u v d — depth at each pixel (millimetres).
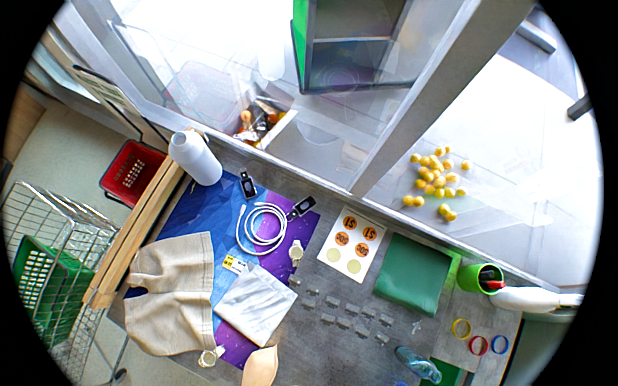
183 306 663
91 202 1631
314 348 654
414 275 709
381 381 632
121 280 689
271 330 656
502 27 240
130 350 1380
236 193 768
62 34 721
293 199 769
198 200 759
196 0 2201
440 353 653
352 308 680
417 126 447
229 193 768
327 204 768
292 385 625
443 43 343
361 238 740
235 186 775
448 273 717
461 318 681
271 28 2103
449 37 317
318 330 667
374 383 630
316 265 716
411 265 717
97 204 1629
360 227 749
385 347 657
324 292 696
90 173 1691
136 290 679
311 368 639
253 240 725
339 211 762
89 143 1758
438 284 700
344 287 701
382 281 694
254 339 647
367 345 658
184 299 659
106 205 1629
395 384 629
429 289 697
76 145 1751
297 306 684
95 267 1392
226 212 751
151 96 1023
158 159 1368
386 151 562
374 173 680
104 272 626
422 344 660
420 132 457
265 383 467
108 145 1756
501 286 574
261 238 732
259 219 747
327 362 644
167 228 731
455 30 296
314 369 638
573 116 1920
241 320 662
